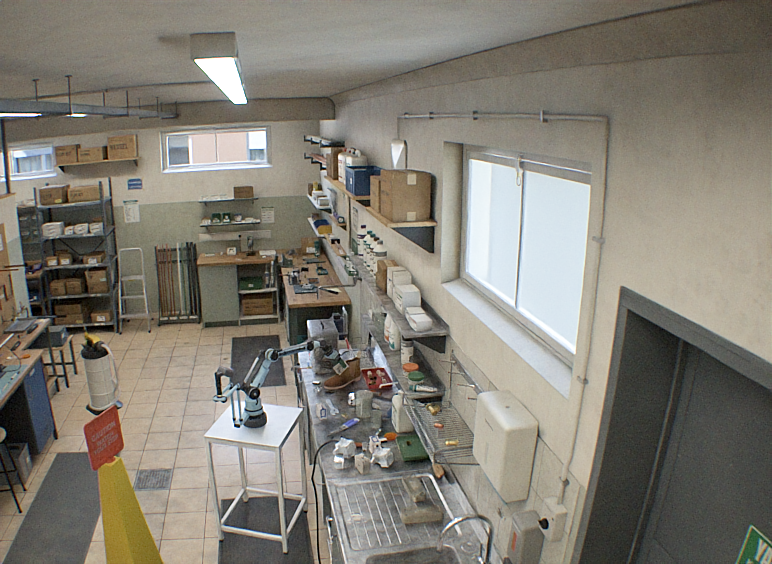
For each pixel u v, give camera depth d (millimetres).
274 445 3313
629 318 1352
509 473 1896
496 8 1166
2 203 5251
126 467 4474
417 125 3110
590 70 1419
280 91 4707
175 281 7943
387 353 3380
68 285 7219
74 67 1925
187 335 7384
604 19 1177
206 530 3769
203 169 7593
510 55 1806
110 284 7456
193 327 7670
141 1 1010
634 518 1569
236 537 3705
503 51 1811
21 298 5703
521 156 2111
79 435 4926
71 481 4226
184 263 7892
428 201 2883
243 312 7738
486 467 2022
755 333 931
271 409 3737
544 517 1732
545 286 2035
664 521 1495
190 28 1375
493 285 2520
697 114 1039
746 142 914
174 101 5446
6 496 3964
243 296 7843
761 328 915
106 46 1528
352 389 3890
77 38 1331
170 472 4437
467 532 2465
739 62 898
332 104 6117
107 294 7305
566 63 1518
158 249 7698
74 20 1104
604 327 1471
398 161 3471
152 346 7020
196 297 7845
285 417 3635
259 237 7918
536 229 2075
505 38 1606
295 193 7862
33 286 7615
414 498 2704
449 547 2388
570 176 1774
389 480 2892
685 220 1118
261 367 3506
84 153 6985
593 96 1423
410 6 1185
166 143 7481
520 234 2197
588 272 1538
